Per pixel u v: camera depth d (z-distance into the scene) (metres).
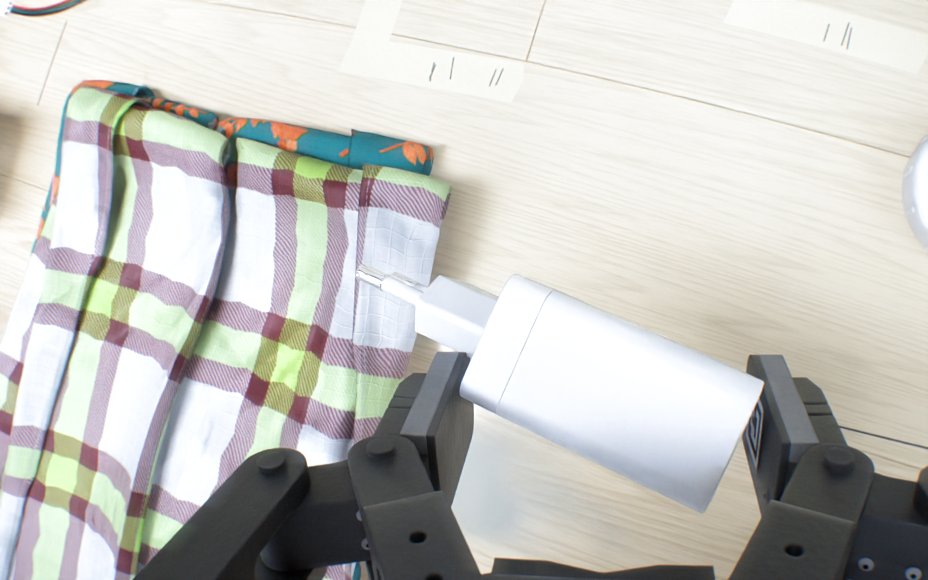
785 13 0.294
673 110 0.304
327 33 0.349
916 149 0.273
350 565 0.292
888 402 0.271
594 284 0.306
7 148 0.398
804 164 0.288
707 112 0.300
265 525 0.117
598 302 0.305
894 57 0.281
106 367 0.351
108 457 0.347
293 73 0.351
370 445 0.132
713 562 0.283
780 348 0.284
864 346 0.276
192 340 0.324
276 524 0.120
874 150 0.281
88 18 0.390
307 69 0.350
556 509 0.302
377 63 0.340
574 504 0.300
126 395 0.346
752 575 0.090
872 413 0.273
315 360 0.307
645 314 0.299
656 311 0.298
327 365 0.302
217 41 0.365
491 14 0.328
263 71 0.356
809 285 0.283
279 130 0.330
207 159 0.317
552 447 0.304
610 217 0.307
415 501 0.110
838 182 0.284
